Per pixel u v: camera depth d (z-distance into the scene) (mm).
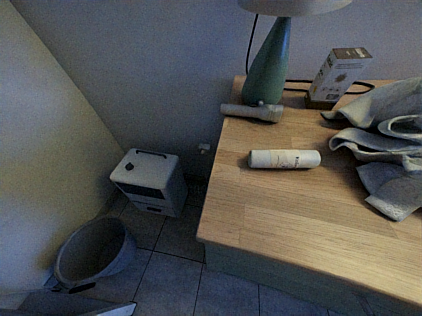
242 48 545
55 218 842
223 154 360
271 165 312
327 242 252
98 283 924
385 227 270
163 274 936
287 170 333
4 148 640
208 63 600
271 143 382
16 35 639
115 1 538
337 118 423
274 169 335
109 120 965
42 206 779
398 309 336
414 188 262
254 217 272
